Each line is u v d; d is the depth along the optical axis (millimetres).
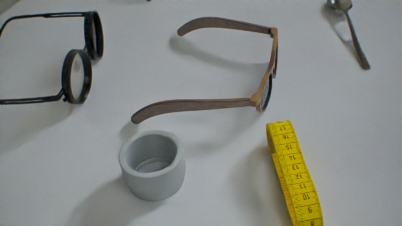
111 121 471
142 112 453
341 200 381
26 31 606
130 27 587
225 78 502
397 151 411
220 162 422
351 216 369
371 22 553
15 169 436
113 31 584
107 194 407
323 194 387
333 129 437
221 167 418
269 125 413
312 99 468
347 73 491
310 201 352
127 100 491
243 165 417
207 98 482
